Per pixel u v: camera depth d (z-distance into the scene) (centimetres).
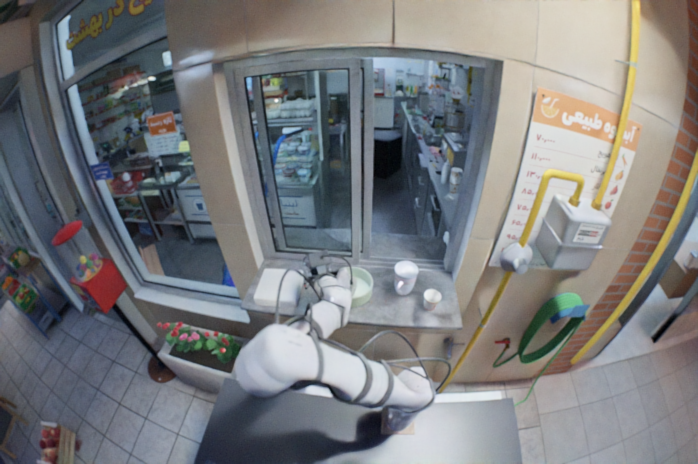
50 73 67.1
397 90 584.8
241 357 36.8
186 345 133.8
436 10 50.6
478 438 70.0
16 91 69.5
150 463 108.9
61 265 172.4
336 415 82.4
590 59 45.5
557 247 69.6
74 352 164.4
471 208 89.8
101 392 141.6
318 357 38.7
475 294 106.9
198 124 78.6
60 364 150.2
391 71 587.8
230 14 56.3
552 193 73.0
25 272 150.4
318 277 85.3
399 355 143.5
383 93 586.6
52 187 95.3
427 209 241.4
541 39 47.7
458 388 156.2
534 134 63.6
